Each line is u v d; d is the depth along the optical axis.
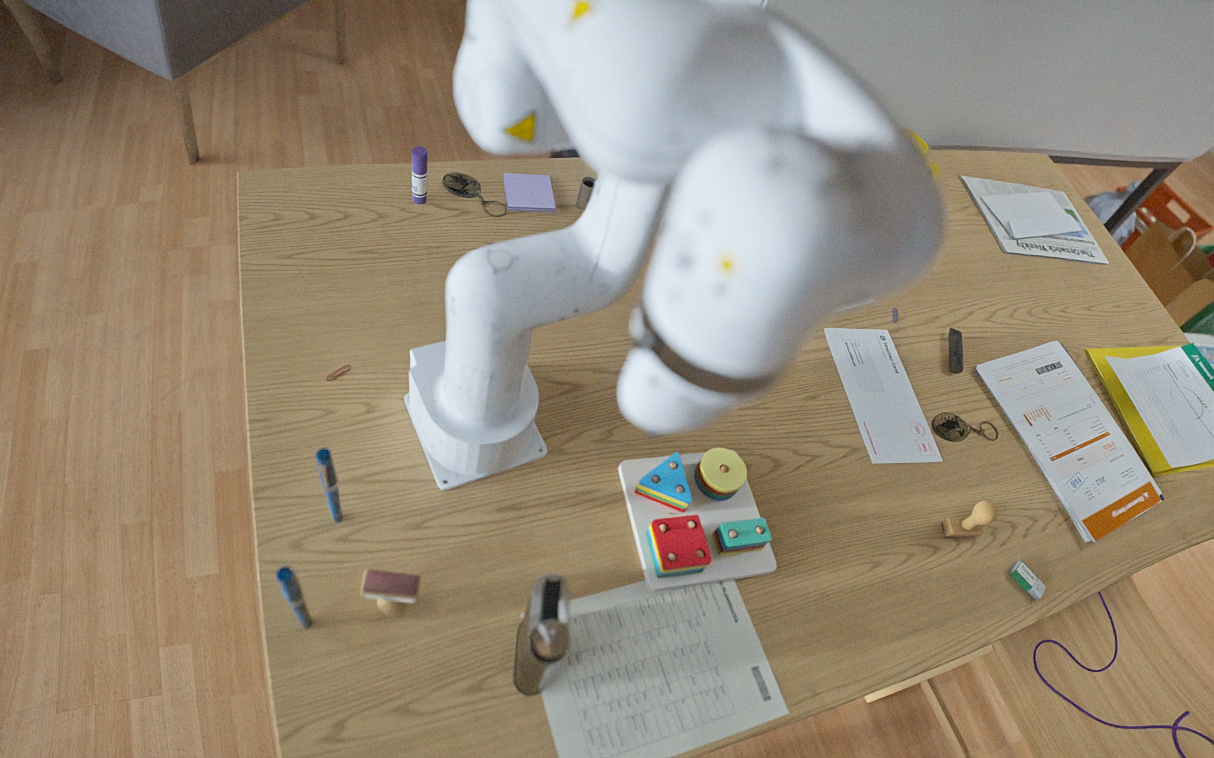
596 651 0.710
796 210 0.248
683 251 0.280
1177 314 2.296
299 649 0.653
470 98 0.436
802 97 0.318
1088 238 1.330
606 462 0.832
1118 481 0.982
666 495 0.788
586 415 0.862
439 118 2.249
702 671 0.721
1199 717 1.125
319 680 0.642
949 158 1.370
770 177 0.251
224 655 1.283
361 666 0.657
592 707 0.680
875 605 0.802
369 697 0.643
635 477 0.818
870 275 0.277
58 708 1.155
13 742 1.121
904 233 0.279
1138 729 1.087
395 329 0.874
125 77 2.082
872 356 1.019
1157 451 1.041
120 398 1.512
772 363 0.304
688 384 0.320
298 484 0.740
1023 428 0.995
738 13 0.314
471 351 0.634
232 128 2.041
